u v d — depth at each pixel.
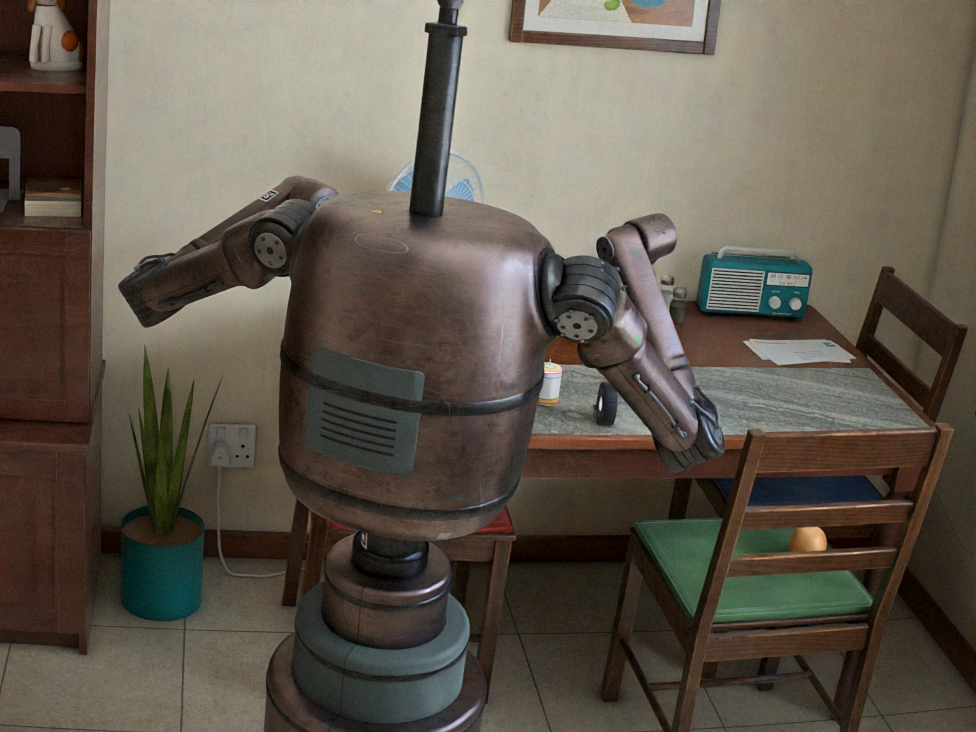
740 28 3.244
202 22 3.176
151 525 3.303
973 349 3.216
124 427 3.440
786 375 2.958
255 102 3.233
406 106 3.255
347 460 2.051
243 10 3.174
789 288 3.270
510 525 2.877
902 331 3.489
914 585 3.374
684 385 2.263
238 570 3.484
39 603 3.021
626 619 2.939
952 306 3.337
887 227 3.405
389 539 2.209
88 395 2.980
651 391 2.124
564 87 3.262
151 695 2.951
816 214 3.384
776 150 3.332
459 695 2.275
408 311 1.982
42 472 2.923
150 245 3.314
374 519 2.065
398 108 3.255
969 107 3.297
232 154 3.264
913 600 3.368
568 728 2.904
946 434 2.374
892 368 3.138
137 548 3.199
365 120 3.259
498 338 2.001
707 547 2.795
